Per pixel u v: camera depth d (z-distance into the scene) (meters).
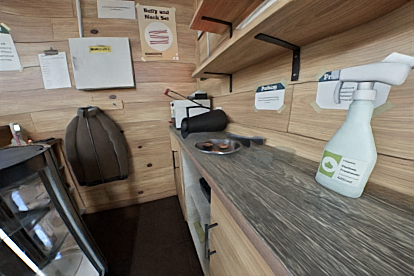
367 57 0.201
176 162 0.995
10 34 0.637
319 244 0.125
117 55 0.842
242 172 0.310
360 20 0.186
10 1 0.603
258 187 0.248
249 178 0.282
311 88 0.330
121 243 0.890
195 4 0.971
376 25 0.183
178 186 1.107
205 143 0.553
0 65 0.658
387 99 0.186
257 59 0.458
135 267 0.729
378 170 0.203
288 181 0.259
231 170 0.323
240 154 0.427
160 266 0.741
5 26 0.620
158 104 1.127
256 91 0.541
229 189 0.248
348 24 0.199
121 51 0.843
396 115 0.179
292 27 0.240
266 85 0.484
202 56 1.042
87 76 0.815
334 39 0.247
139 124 1.119
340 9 0.167
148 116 1.127
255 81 0.538
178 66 1.091
